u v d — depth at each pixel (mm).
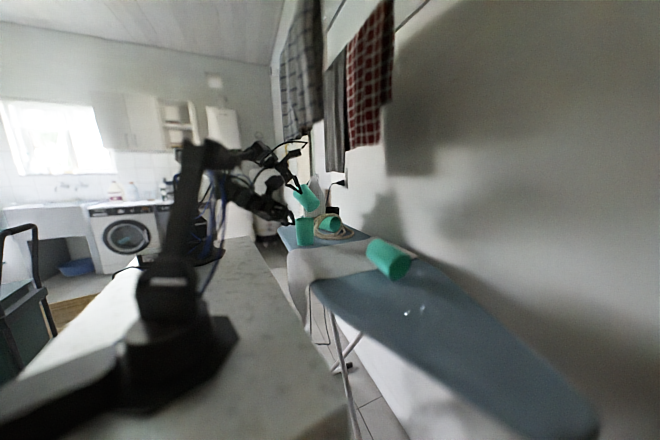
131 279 698
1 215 2511
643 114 306
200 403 309
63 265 2601
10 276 2353
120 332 457
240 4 2138
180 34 2558
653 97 297
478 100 513
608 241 348
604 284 356
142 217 2569
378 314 397
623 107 321
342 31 1094
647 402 328
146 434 273
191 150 436
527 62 420
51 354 403
